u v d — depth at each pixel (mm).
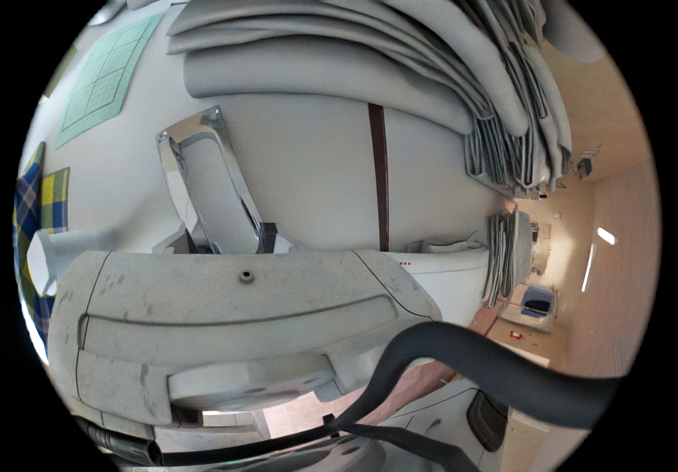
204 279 61
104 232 66
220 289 61
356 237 198
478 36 56
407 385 1713
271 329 58
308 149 164
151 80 74
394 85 147
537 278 3217
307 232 172
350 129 183
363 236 203
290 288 75
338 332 66
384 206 222
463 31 56
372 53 129
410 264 185
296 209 165
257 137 141
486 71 84
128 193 87
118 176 78
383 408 1569
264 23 65
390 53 124
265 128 143
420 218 249
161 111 91
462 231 325
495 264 387
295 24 73
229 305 57
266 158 147
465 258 196
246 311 58
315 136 166
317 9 64
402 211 229
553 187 258
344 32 87
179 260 62
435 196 265
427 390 2144
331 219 182
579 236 1940
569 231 2252
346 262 104
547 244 2943
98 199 67
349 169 187
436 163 263
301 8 60
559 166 179
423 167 246
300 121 157
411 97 170
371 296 86
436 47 103
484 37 55
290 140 155
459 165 305
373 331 67
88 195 58
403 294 91
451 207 293
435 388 2342
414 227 244
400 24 78
